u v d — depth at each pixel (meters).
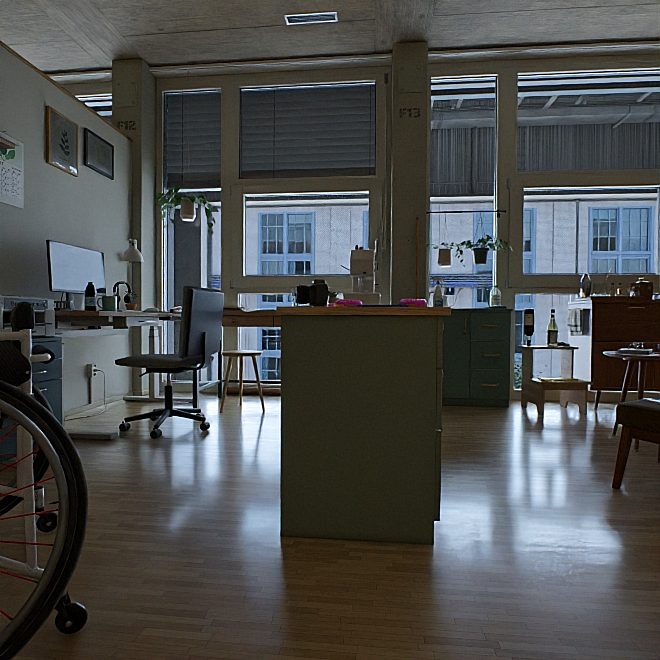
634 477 1.982
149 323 2.903
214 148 4.380
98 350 3.543
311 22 3.488
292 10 3.359
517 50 3.766
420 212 3.750
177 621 1.019
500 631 0.992
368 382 1.391
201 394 4.137
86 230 3.380
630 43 3.664
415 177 3.749
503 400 3.610
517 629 0.998
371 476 1.396
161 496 1.745
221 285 4.219
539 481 1.932
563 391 3.607
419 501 1.382
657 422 1.698
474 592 1.136
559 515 1.592
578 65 3.847
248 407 3.538
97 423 2.956
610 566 1.257
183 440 2.558
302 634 0.981
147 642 0.951
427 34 3.631
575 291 3.887
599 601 1.098
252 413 3.312
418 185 3.747
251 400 3.847
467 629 0.999
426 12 3.369
